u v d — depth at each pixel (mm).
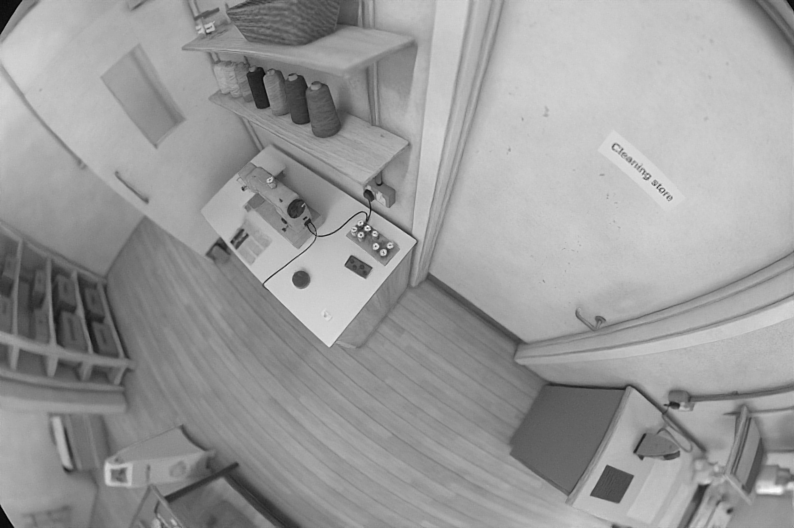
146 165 943
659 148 321
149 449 878
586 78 336
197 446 1359
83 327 1084
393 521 1278
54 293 914
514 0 287
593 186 522
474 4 284
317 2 309
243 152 1568
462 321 1819
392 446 1500
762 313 185
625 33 207
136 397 1413
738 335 278
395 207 1125
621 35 215
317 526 1224
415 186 898
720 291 345
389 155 677
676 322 497
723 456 462
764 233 173
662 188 372
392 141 698
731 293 303
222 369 1619
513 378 1674
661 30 150
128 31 354
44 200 711
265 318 1781
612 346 788
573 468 821
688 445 644
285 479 1357
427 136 638
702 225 328
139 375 1497
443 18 329
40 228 743
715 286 364
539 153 569
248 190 1204
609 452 712
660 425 725
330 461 1439
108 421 1232
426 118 585
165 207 1224
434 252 1470
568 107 417
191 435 1386
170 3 428
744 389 284
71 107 320
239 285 1863
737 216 230
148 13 373
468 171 800
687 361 496
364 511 1303
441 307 1852
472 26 327
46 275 811
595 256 683
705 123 199
